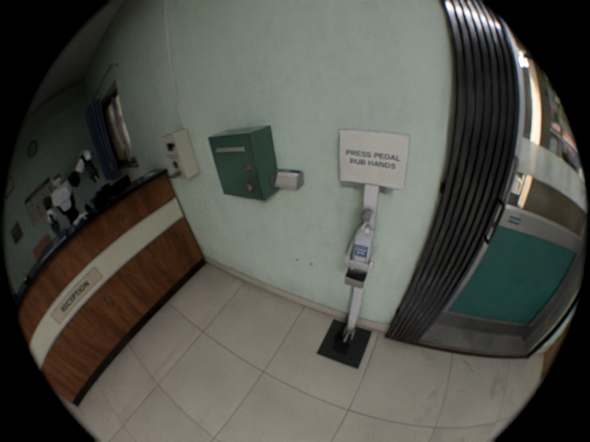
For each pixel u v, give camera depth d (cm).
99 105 155.6
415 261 83.9
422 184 64.6
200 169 122.3
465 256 65.9
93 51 100.0
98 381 85.4
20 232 104.0
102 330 103.2
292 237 115.8
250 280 175.3
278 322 145.0
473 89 34.9
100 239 104.0
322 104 66.1
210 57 71.3
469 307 100.2
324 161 79.7
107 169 211.3
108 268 111.2
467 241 61.0
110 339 109.1
